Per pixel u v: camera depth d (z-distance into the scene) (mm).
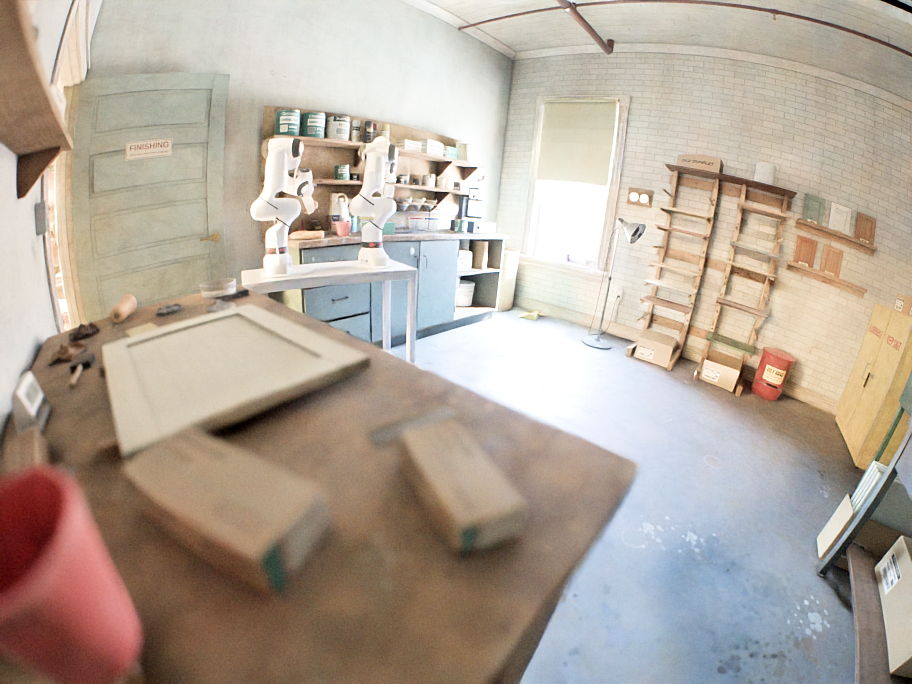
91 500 231
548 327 3840
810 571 1114
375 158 1682
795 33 1355
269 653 176
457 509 276
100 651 82
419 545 283
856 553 955
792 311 2682
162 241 1603
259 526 217
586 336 3702
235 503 230
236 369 457
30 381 282
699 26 1888
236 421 401
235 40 1388
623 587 1136
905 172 1505
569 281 4022
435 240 2792
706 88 2419
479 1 2197
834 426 2389
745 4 1326
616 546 1311
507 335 3460
